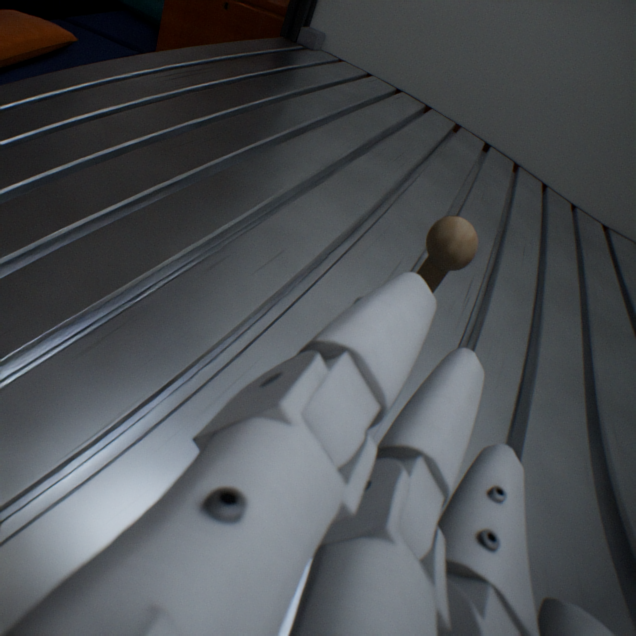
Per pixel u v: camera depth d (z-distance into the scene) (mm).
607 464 165
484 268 267
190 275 208
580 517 142
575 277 292
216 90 382
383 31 515
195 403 159
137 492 128
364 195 299
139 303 189
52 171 248
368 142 377
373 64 548
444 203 322
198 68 417
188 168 276
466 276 255
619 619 120
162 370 167
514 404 182
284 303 223
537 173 445
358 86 494
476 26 426
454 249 82
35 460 128
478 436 165
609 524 149
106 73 367
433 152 429
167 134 312
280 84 430
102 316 194
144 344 174
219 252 224
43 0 1323
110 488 127
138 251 213
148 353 172
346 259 241
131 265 205
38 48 986
